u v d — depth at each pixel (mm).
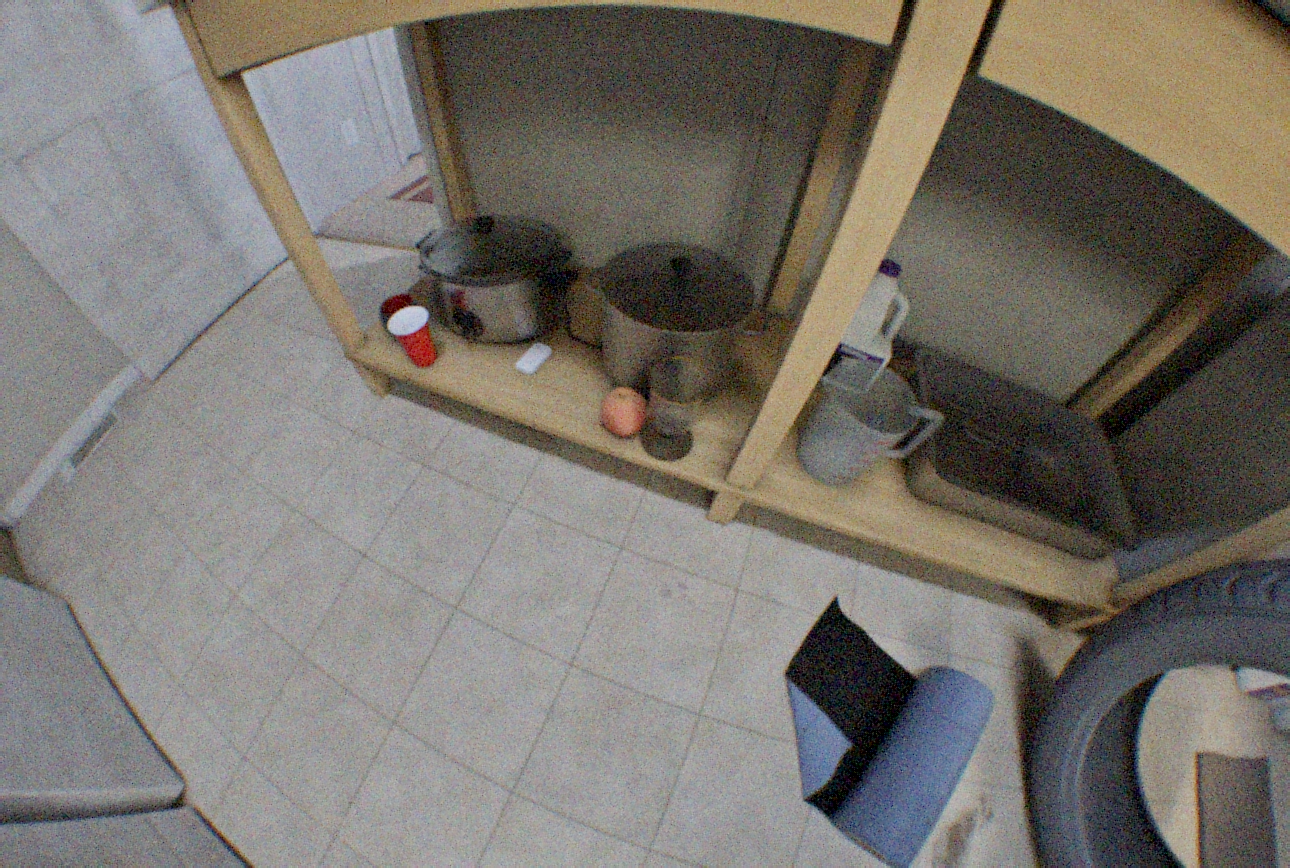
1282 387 250
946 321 793
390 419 933
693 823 483
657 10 568
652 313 603
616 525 784
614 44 642
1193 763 339
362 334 842
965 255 668
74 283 701
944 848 405
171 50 687
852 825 395
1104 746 404
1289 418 235
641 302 617
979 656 591
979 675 570
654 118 739
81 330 830
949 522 598
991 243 622
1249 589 186
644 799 508
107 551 688
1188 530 397
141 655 564
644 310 607
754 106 645
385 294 1229
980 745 496
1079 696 379
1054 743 395
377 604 683
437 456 874
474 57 738
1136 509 530
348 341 810
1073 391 726
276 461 861
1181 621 256
